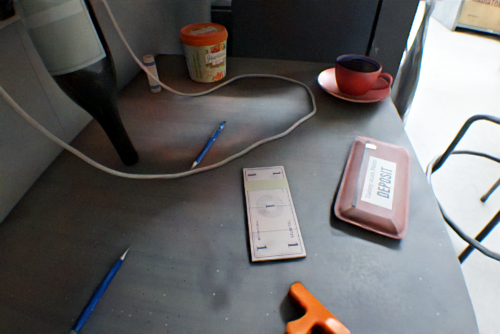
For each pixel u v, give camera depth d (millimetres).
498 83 1836
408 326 263
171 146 482
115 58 604
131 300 285
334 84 643
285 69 721
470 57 2199
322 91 633
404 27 620
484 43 2551
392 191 384
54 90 440
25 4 250
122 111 568
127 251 327
